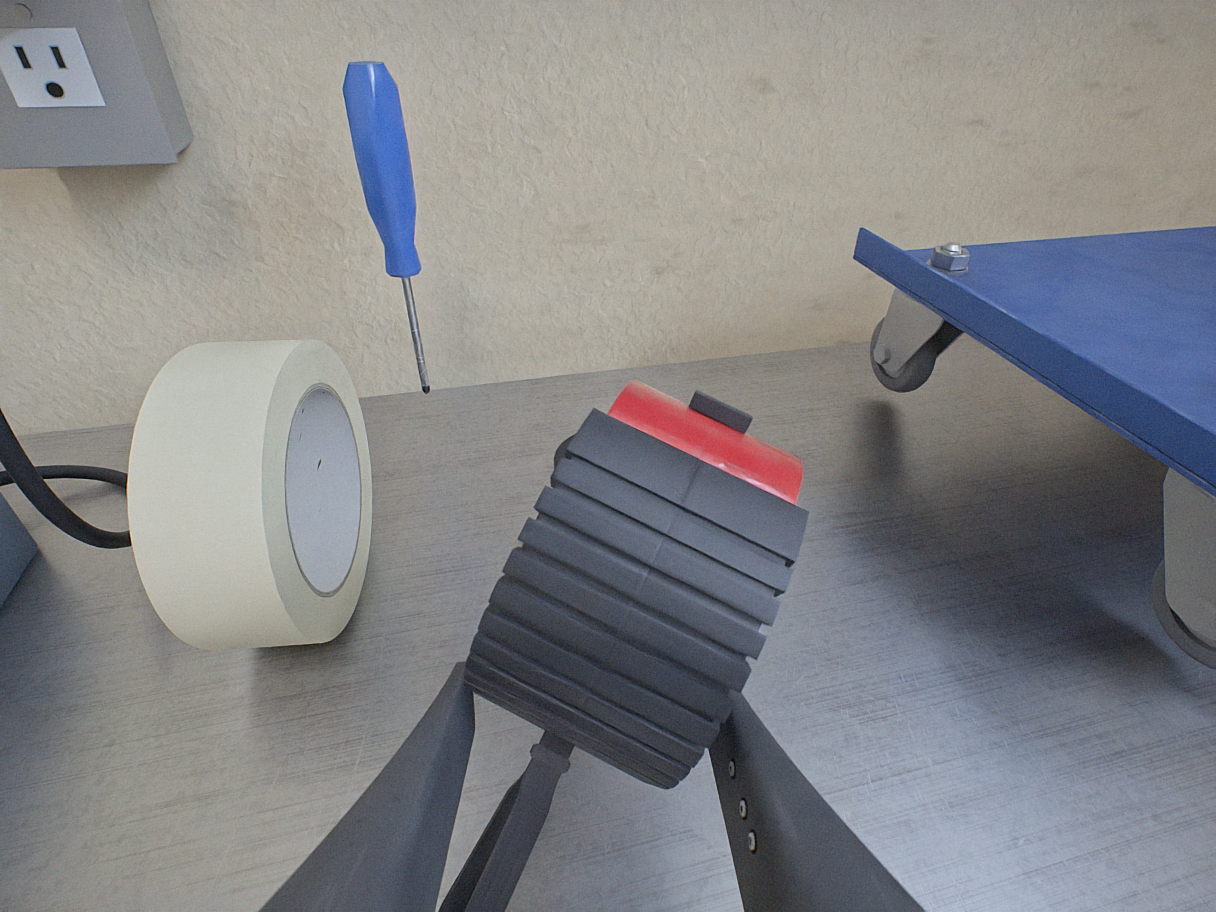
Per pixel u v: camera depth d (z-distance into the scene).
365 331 0.420
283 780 0.216
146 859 0.196
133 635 0.262
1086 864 0.200
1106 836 0.206
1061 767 0.224
